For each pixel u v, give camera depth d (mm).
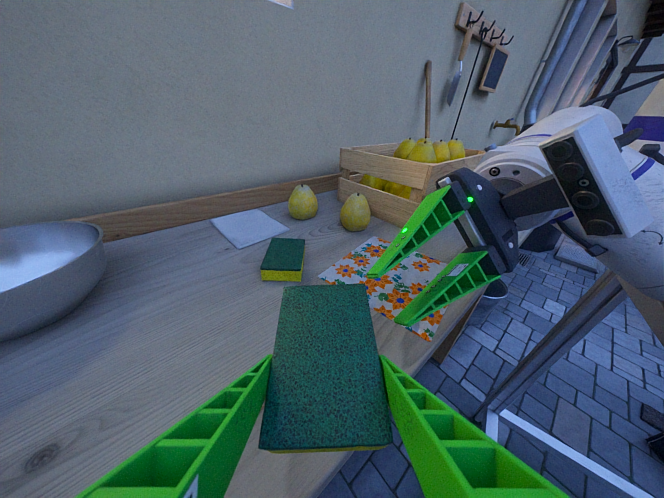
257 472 180
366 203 520
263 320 309
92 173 436
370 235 537
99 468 179
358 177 751
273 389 125
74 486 170
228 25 472
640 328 1335
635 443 855
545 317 1380
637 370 1107
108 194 463
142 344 272
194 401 221
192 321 303
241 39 496
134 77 417
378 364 133
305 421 113
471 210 212
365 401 119
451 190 199
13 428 199
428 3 795
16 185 384
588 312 522
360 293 171
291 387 125
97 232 338
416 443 84
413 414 87
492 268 206
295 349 141
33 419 205
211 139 541
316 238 515
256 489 172
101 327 291
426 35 856
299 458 188
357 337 145
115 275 379
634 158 225
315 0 558
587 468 687
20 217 401
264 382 124
